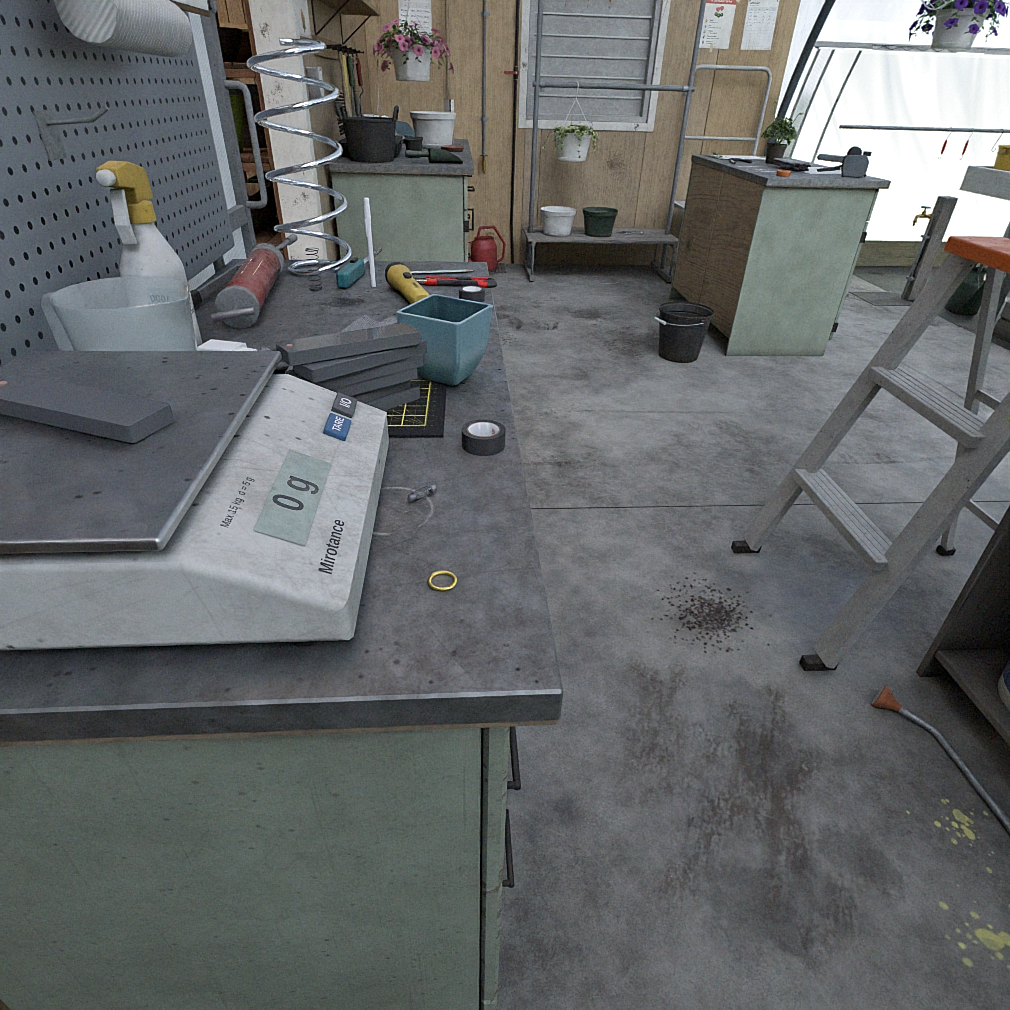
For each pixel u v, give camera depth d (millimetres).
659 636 1695
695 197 3912
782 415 2874
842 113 4657
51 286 701
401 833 515
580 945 1081
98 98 800
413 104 4495
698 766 1373
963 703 1535
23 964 595
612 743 1415
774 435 2705
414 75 3752
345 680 405
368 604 464
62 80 727
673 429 2727
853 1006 1019
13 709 380
